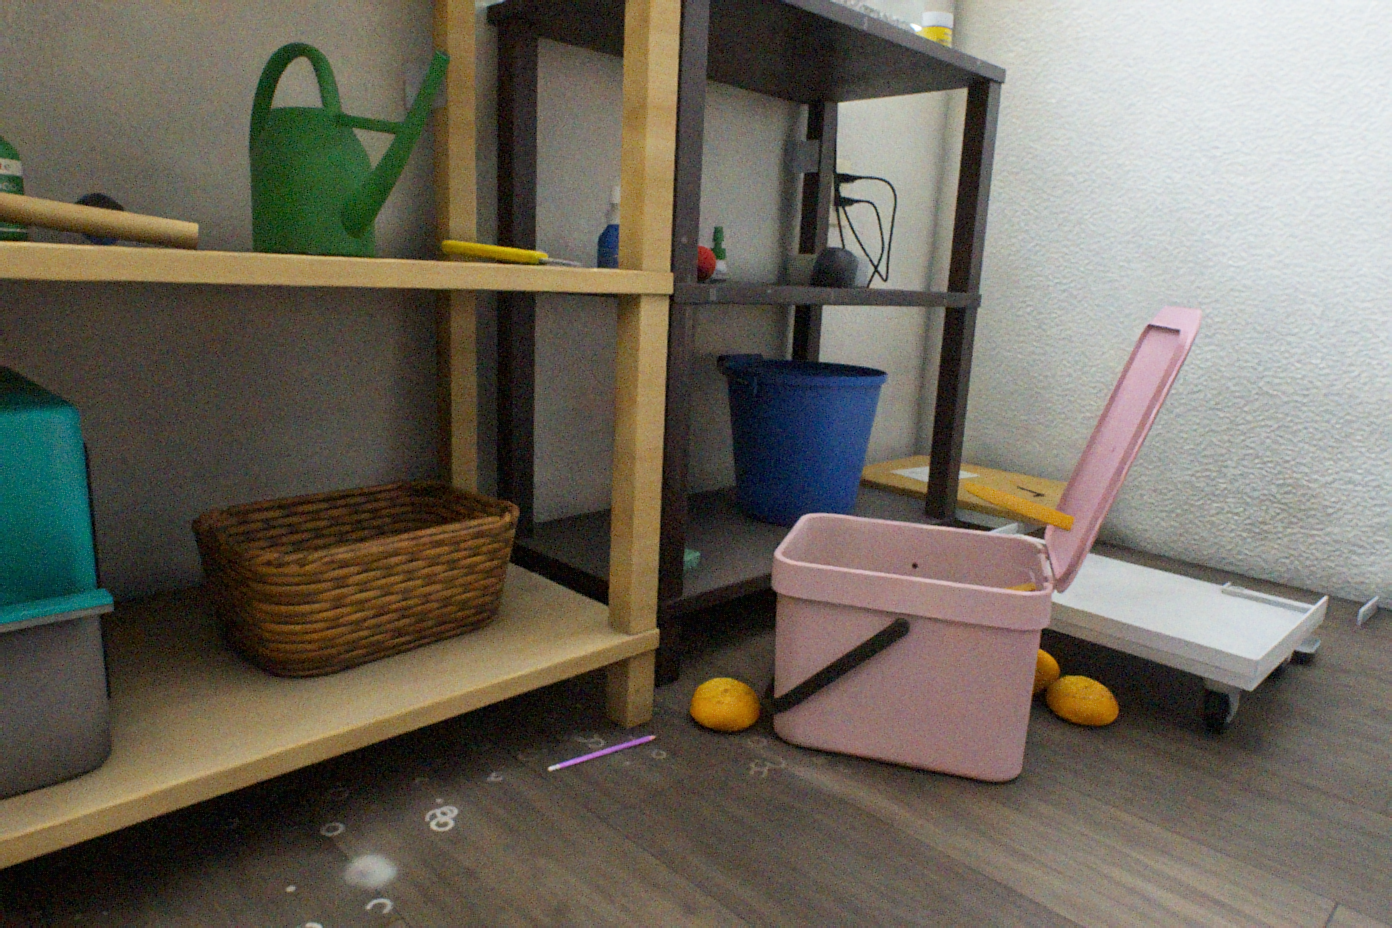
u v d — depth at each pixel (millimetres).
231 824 738
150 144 880
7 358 833
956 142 1809
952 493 1402
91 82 839
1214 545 1560
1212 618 1072
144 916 632
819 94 1422
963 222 1319
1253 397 1492
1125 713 1007
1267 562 1506
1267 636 1023
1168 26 1519
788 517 1317
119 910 637
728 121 1406
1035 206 1712
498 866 702
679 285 922
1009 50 1713
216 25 901
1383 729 998
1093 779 868
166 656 806
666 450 957
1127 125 1581
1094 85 1612
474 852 717
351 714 720
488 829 747
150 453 929
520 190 1105
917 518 1400
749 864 719
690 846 738
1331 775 896
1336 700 1065
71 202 845
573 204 1234
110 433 901
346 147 803
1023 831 779
